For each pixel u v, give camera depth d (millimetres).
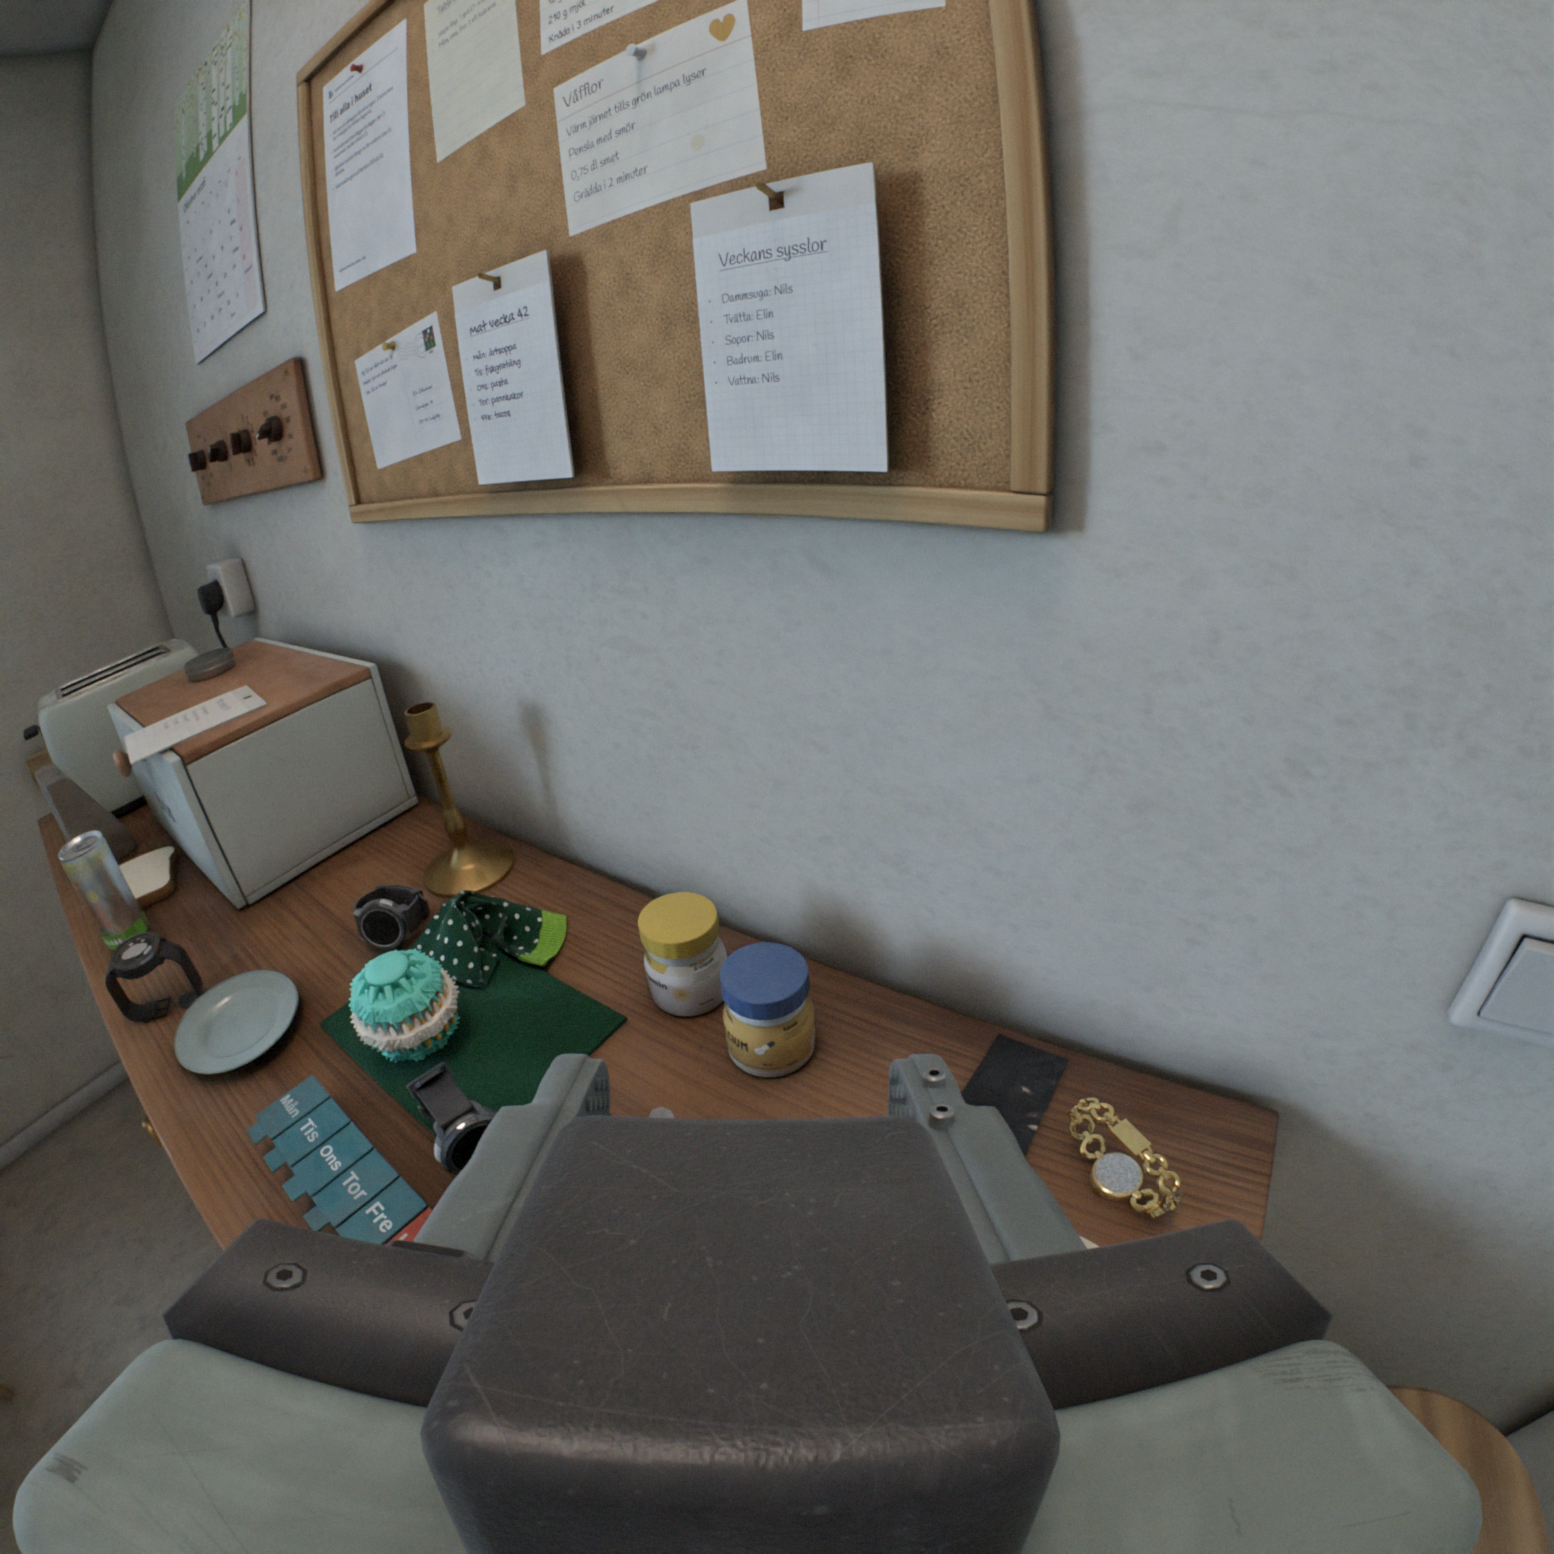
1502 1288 307
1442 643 243
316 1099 398
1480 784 251
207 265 662
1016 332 281
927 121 257
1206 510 284
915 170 272
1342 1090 349
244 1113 411
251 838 616
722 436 375
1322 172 189
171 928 596
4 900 1094
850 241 290
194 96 547
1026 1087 416
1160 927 384
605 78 318
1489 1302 316
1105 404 289
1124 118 222
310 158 472
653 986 492
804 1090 435
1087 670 350
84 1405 644
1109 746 359
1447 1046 299
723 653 478
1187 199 227
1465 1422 263
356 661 723
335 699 674
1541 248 147
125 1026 473
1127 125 223
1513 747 236
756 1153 51
